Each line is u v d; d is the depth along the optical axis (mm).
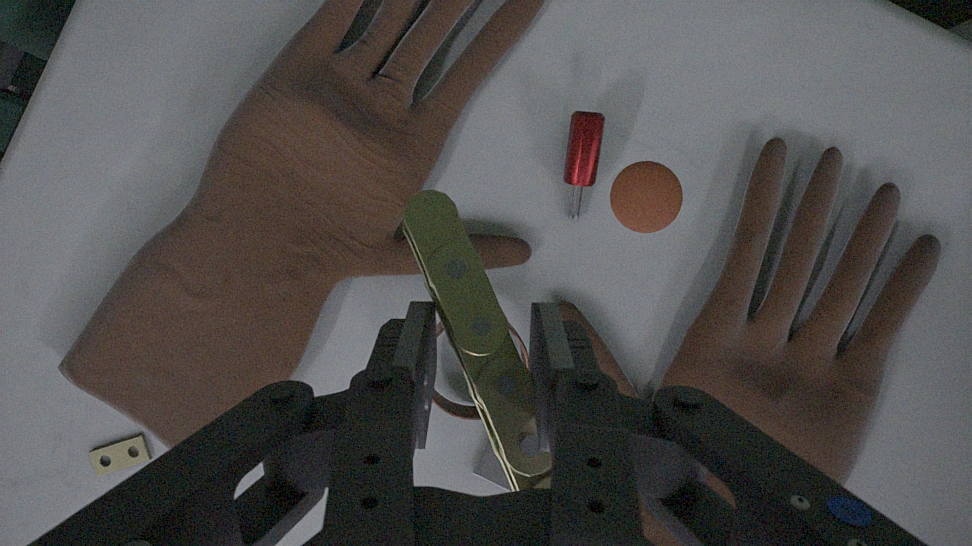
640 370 294
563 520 78
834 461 274
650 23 287
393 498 82
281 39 293
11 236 301
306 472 115
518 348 295
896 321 274
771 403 276
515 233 293
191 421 287
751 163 288
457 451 298
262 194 280
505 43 279
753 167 281
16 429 305
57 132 299
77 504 306
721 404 111
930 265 275
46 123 299
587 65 289
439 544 82
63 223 300
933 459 291
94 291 301
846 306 275
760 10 286
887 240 288
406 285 296
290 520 113
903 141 286
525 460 144
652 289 292
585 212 292
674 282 292
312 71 275
